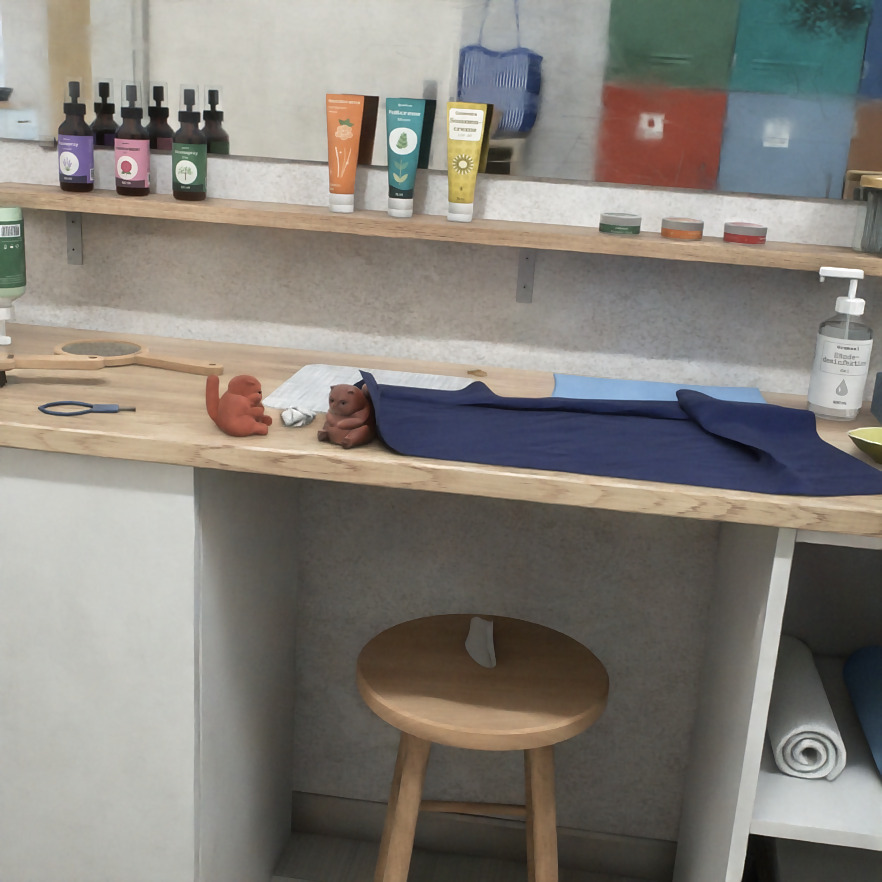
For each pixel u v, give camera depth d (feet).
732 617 4.861
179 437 4.116
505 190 5.304
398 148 5.104
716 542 5.631
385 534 5.847
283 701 5.871
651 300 5.354
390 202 5.169
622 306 5.379
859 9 4.885
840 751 4.525
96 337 5.537
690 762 5.834
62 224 5.623
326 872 6.058
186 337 5.698
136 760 4.561
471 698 4.845
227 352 5.410
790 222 5.179
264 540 5.209
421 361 5.482
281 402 4.615
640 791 6.056
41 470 4.268
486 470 3.982
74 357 4.676
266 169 5.421
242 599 4.951
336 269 5.507
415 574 5.885
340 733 6.195
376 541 5.864
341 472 4.046
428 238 5.048
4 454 4.270
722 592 5.258
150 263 5.619
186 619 4.360
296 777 6.306
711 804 4.932
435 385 5.032
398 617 5.964
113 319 5.722
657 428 4.580
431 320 5.515
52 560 4.365
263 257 5.538
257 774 5.497
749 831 4.318
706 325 5.352
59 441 4.155
